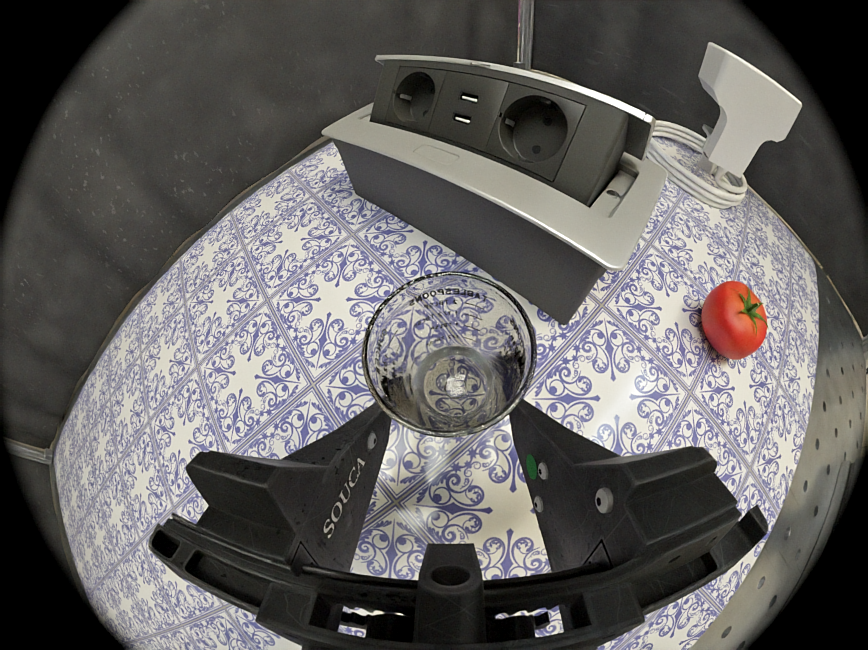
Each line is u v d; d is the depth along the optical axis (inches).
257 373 7.21
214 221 11.29
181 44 4.39
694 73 7.46
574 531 2.31
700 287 6.79
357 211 9.51
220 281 9.06
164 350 8.08
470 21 11.49
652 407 5.64
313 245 9.05
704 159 9.03
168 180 8.27
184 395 7.15
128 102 4.36
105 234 6.93
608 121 3.77
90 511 4.88
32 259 3.58
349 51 9.83
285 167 12.25
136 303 9.92
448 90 5.40
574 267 5.06
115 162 5.70
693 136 9.50
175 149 7.69
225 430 6.54
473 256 7.58
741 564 2.92
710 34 4.62
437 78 5.40
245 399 6.90
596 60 11.86
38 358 5.24
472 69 4.81
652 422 5.49
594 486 2.09
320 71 10.04
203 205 10.54
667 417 5.46
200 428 6.61
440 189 6.19
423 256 8.24
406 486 5.65
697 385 5.61
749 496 3.84
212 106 7.66
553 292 6.15
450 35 11.89
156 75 4.63
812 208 5.45
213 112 7.92
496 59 15.03
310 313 7.85
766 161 7.08
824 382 4.17
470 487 5.51
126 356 8.33
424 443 6.04
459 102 5.40
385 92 6.45
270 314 8.03
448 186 5.90
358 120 7.29
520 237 5.61
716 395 5.37
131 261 8.87
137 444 6.45
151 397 7.25
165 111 6.14
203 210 10.69
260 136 10.36
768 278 6.50
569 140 4.41
